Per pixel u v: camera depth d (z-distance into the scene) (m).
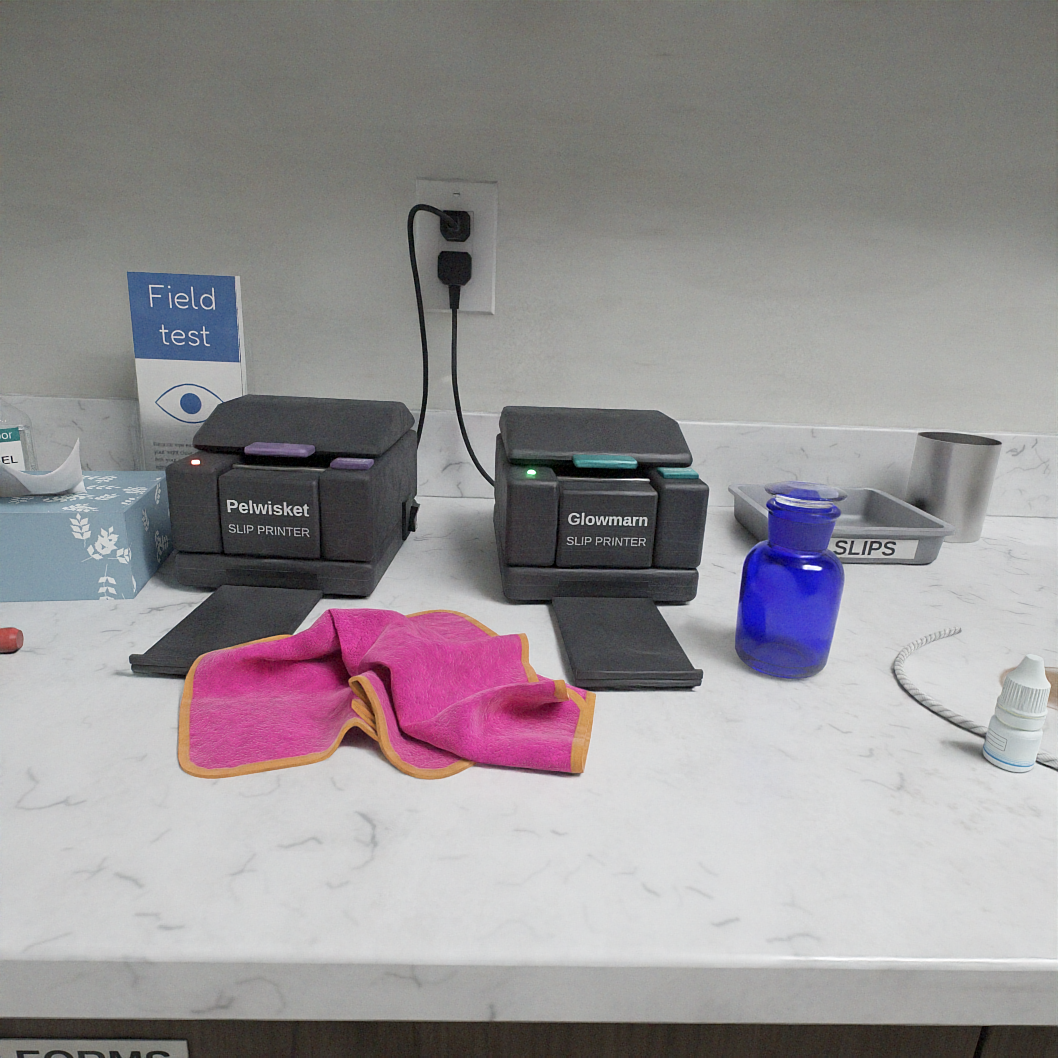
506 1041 0.291
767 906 0.280
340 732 0.355
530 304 0.768
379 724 0.359
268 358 0.777
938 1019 0.267
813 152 0.733
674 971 0.257
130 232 0.738
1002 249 0.765
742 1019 0.264
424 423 0.780
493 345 0.780
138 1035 0.285
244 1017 0.258
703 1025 0.291
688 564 0.535
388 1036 0.289
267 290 0.758
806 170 0.738
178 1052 0.287
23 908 0.265
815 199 0.746
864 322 0.783
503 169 0.730
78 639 0.460
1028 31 0.707
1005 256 0.767
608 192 0.739
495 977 0.256
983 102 0.724
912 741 0.391
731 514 0.789
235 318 0.689
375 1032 0.288
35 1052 0.285
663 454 0.550
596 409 0.626
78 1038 0.285
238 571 0.525
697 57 0.706
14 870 0.281
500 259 0.755
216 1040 0.287
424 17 0.691
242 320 0.703
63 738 0.362
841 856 0.307
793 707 0.419
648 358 0.788
